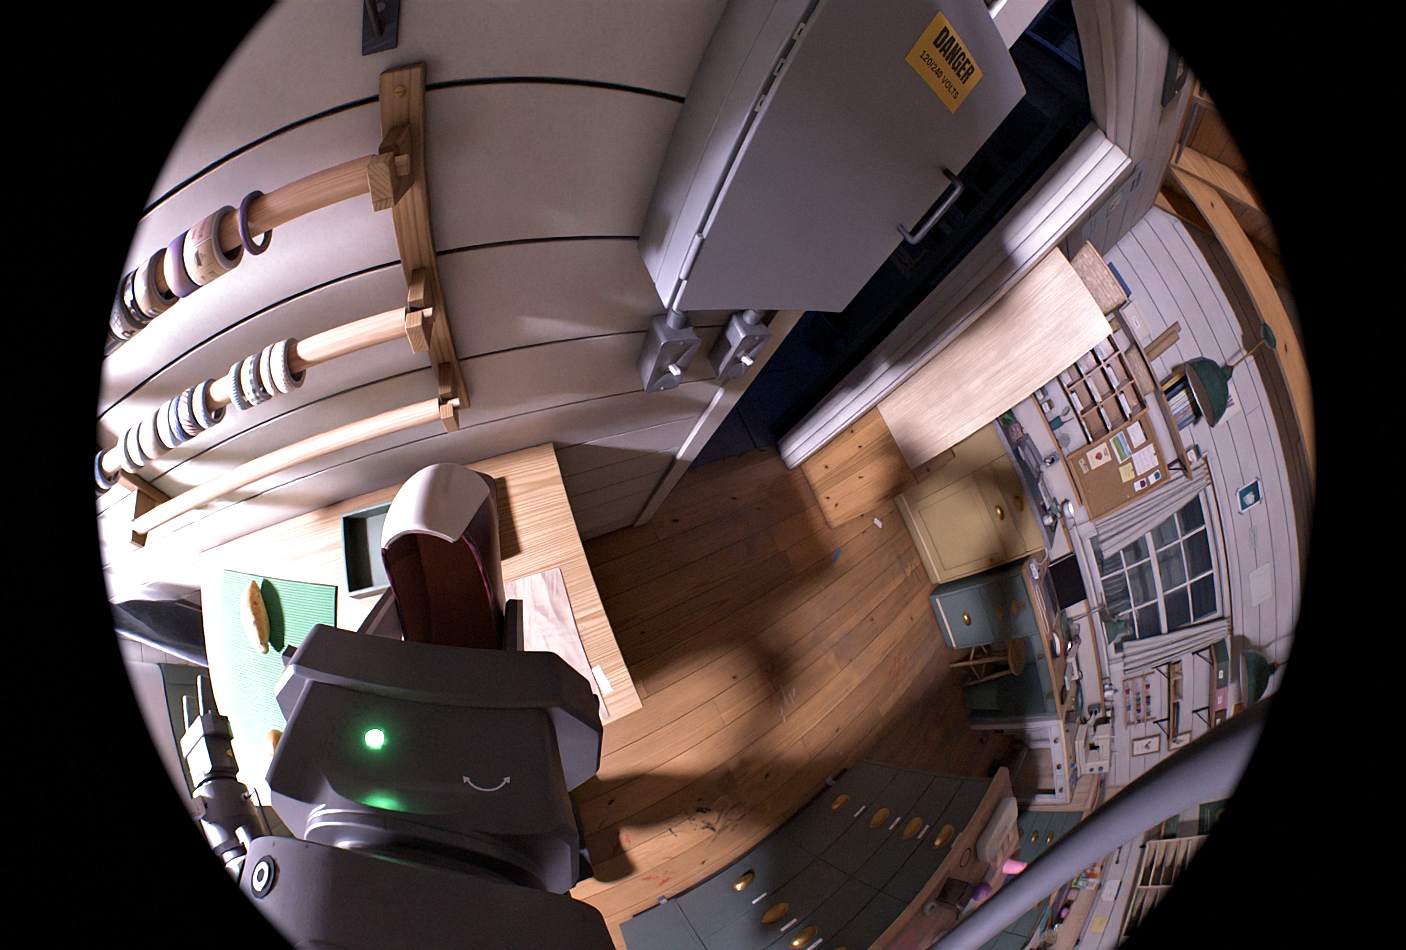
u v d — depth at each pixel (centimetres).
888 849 68.1
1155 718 68.9
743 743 125.5
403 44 6.9
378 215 15.8
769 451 194.7
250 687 17.6
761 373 220.7
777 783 121.4
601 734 9.7
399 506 10.2
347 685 5.5
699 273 26.9
